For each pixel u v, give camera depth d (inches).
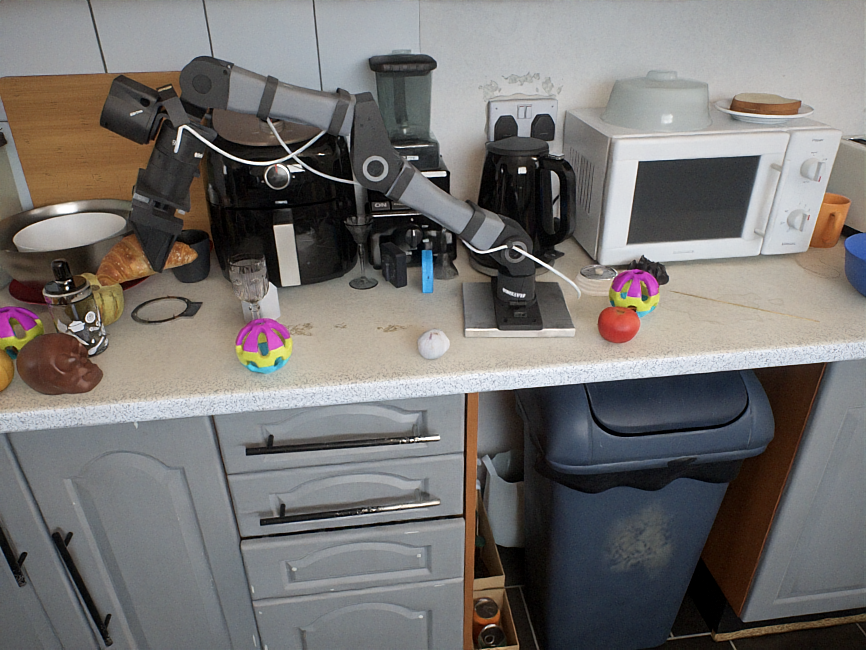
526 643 61.91
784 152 46.99
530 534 60.62
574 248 54.47
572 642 58.97
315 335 42.30
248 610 47.75
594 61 53.57
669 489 49.33
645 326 42.72
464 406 41.15
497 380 38.56
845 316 43.51
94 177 51.68
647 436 44.78
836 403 44.96
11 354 39.55
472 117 54.56
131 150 51.15
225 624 48.46
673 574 55.31
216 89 33.54
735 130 47.09
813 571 54.28
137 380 37.99
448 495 44.59
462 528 45.40
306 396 37.39
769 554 52.39
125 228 48.53
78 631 46.56
